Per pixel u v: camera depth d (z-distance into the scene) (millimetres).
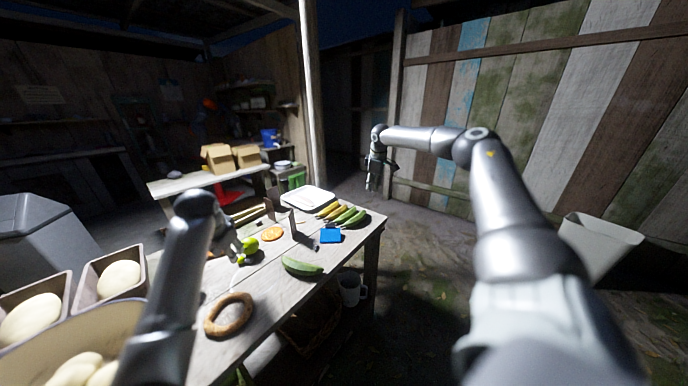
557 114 1495
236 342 414
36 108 2204
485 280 212
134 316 402
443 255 1764
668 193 1271
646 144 1263
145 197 2814
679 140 1173
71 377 293
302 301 525
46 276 1245
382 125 603
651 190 1315
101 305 390
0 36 2380
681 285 1383
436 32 1813
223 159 1828
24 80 2095
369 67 3195
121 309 400
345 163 4340
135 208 2625
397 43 1984
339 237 743
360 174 3893
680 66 1084
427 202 2517
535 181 1732
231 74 3060
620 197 1424
